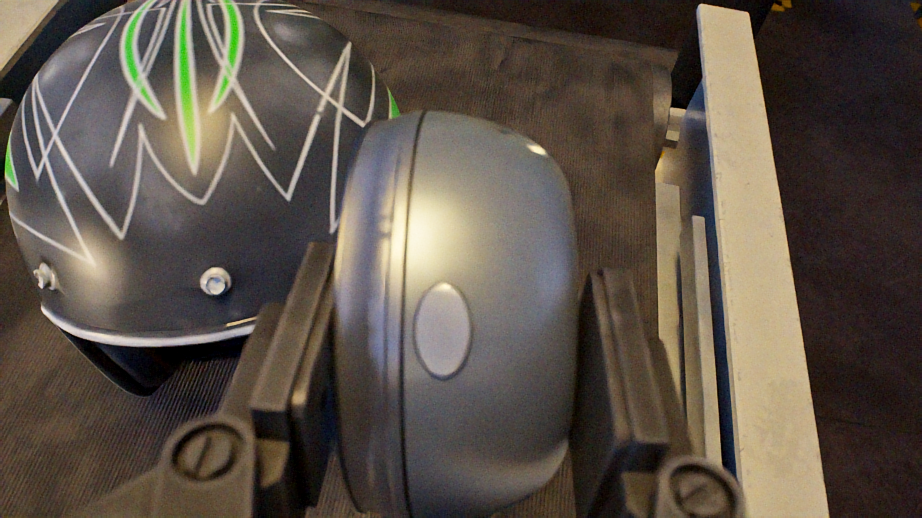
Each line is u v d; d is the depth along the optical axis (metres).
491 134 0.128
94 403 0.479
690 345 0.527
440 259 0.107
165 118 0.298
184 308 0.305
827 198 1.945
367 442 0.110
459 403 0.106
